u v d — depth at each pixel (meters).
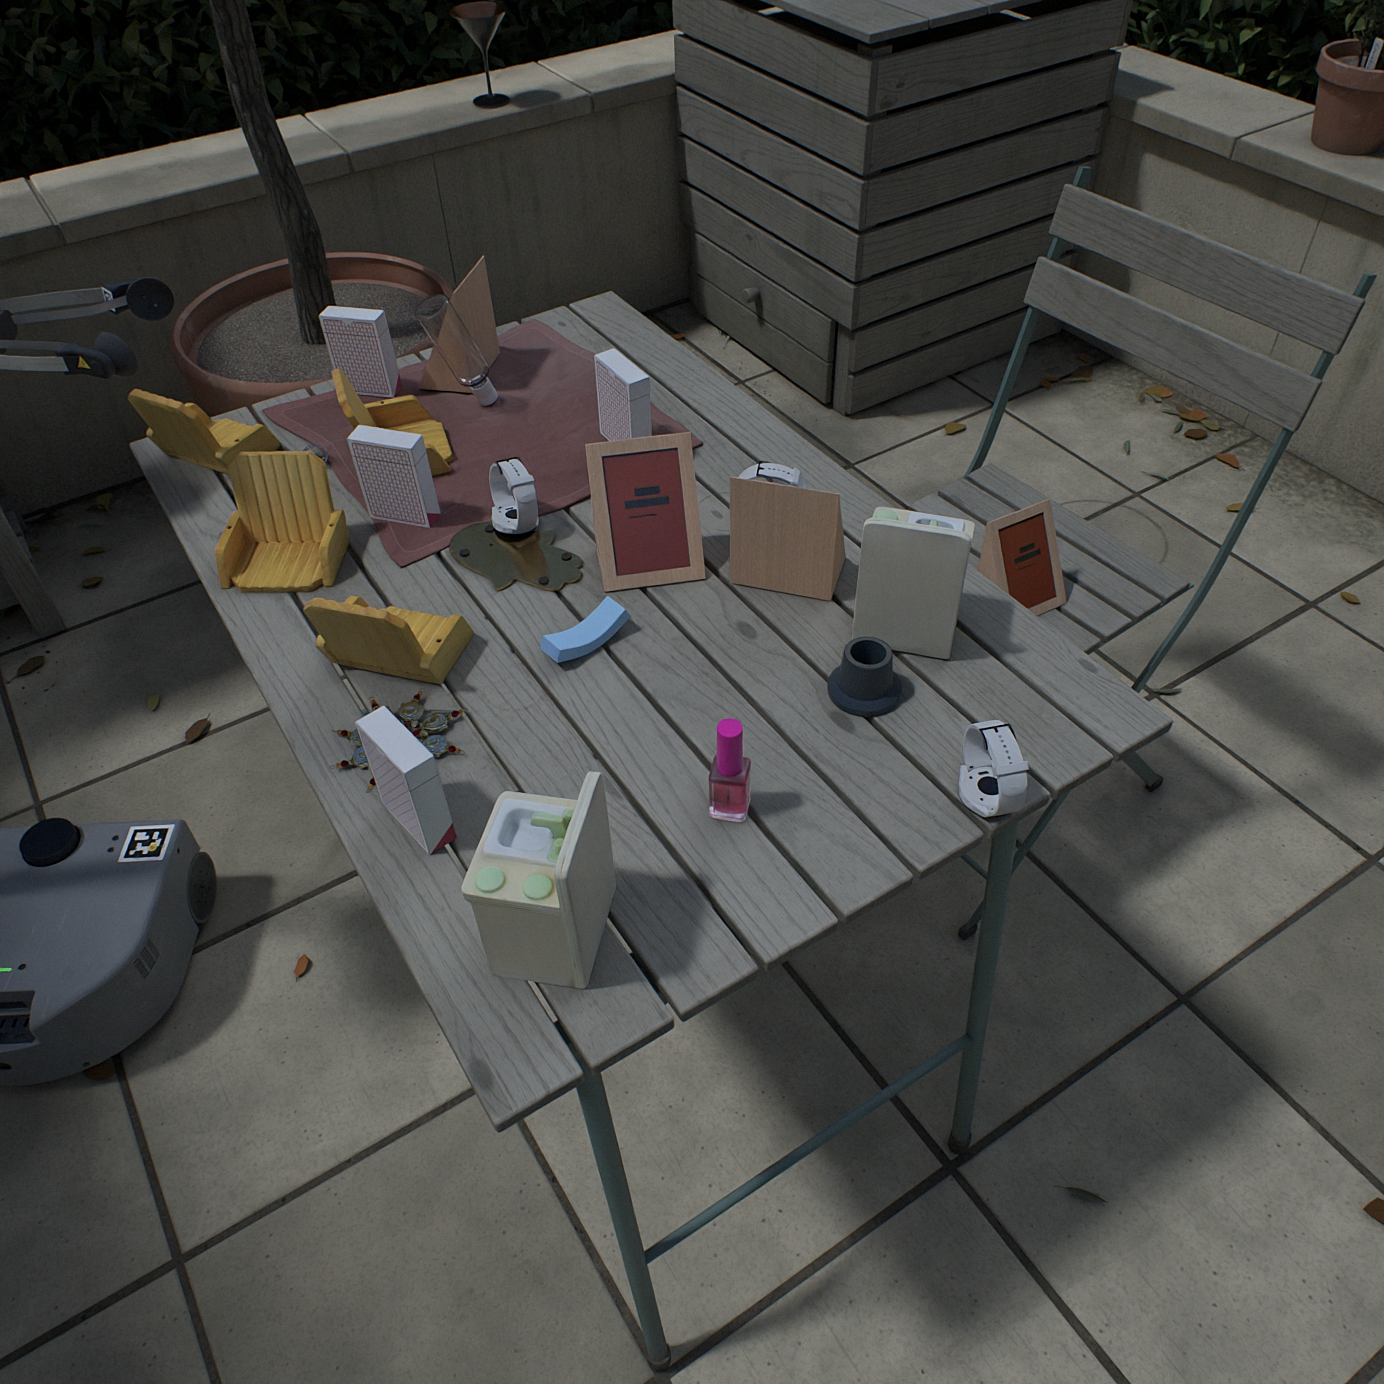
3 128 2.388
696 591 1.038
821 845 0.836
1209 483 2.340
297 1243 1.343
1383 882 1.657
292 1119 1.449
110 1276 1.324
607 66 2.571
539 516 1.123
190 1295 1.308
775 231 2.453
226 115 2.631
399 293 2.176
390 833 0.854
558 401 1.266
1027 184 2.402
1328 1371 1.226
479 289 1.260
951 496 1.558
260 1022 1.544
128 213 2.110
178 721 1.943
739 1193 1.125
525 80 2.518
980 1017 1.204
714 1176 1.386
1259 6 2.506
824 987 1.560
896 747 0.911
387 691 0.959
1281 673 1.956
